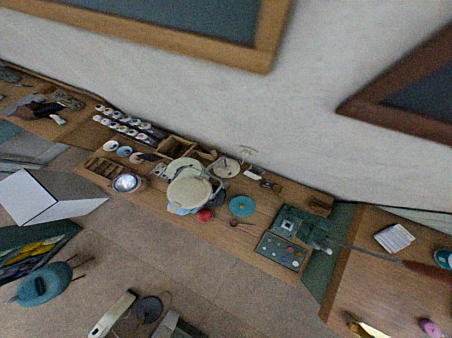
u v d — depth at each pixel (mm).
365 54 117
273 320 1007
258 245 520
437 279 176
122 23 171
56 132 579
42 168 1527
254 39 135
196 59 196
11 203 948
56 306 1064
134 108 580
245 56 147
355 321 356
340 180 403
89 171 638
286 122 248
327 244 530
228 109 286
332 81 148
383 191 354
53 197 962
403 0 85
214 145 619
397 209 415
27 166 1421
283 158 423
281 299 1052
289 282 482
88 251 1204
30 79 716
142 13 157
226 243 532
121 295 1081
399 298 387
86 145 694
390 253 421
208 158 640
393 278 404
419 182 255
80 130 633
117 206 1349
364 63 123
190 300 1061
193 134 587
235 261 1153
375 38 105
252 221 561
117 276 1130
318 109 191
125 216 1311
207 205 474
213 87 239
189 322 1012
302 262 498
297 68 150
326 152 289
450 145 150
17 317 1044
